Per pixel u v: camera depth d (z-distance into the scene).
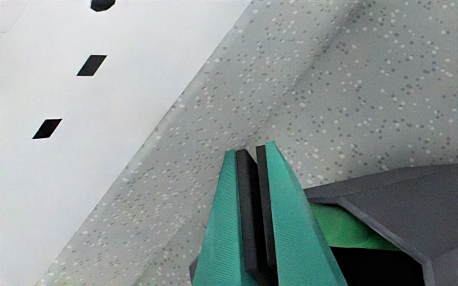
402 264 0.305
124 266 0.341
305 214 0.132
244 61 0.281
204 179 0.331
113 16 0.165
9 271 0.214
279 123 0.330
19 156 0.179
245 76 0.290
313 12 0.289
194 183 0.328
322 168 0.322
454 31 0.298
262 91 0.308
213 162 0.325
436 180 0.252
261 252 0.133
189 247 0.350
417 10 0.304
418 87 0.304
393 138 0.309
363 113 0.314
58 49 0.161
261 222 0.140
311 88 0.323
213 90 0.281
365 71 0.313
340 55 0.317
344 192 0.215
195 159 0.312
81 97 0.178
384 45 0.310
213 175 0.335
